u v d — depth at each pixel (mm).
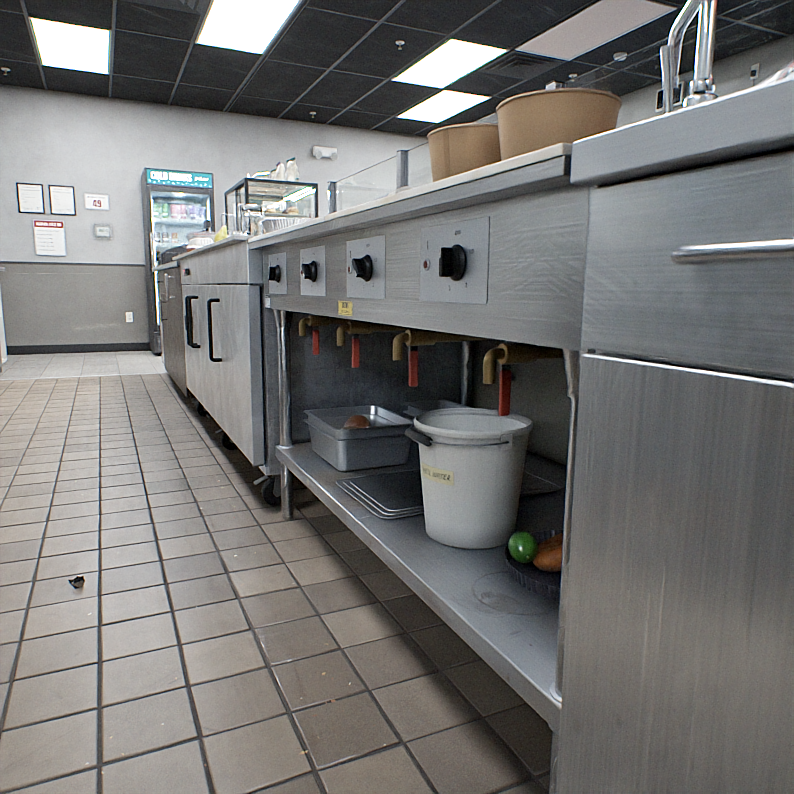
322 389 2179
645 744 614
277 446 2092
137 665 1302
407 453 1881
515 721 1145
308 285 1585
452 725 1135
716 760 541
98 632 1428
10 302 6865
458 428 1451
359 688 1236
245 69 6013
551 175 652
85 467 2711
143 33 5169
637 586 611
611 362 623
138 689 1225
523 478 1730
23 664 1302
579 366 732
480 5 4600
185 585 1653
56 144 6819
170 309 4393
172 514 2165
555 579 1151
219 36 5191
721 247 459
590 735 687
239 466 2747
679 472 557
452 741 1093
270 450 2134
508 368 1047
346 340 2189
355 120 7810
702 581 542
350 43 5343
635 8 4596
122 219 7201
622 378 611
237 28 5026
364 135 8246
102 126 6976
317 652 1355
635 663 619
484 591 1105
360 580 1695
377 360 2250
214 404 2826
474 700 1204
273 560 1807
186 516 2148
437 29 5036
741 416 499
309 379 2154
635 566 611
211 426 3525
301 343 2122
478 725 1134
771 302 471
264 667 1303
